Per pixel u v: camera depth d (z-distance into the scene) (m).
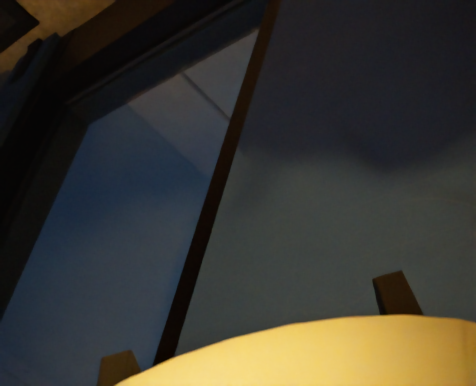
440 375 0.066
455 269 0.481
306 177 0.648
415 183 0.553
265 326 0.569
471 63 0.592
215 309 0.622
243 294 0.609
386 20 0.713
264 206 0.663
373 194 0.577
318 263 0.572
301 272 0.579
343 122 0.660
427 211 0.528
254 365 0.071
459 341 0.072
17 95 1.417
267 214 0.653
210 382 0.070
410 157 0.574
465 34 0.619
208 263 0.668
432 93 0.602
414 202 0.542
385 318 0.078
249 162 0.723
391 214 0.551
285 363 0.070
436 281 0.485
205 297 0.641
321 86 0.719
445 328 0.075
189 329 0.629
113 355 0.110
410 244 0.520
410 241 0.522
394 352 0.069
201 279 0.660
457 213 0.508
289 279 0.583
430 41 0.646
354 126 0.646
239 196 0.699
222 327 0.602
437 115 0.582
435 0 0.678
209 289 0.644
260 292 0.597
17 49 1.570
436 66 0.619
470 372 0.067
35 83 1.442
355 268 0.543
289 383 0.067
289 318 0.557
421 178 0.552
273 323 0.565
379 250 0.537
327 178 0.628
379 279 0.107
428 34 0.654
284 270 0.594
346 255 0.557
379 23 0.718
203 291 0.648
